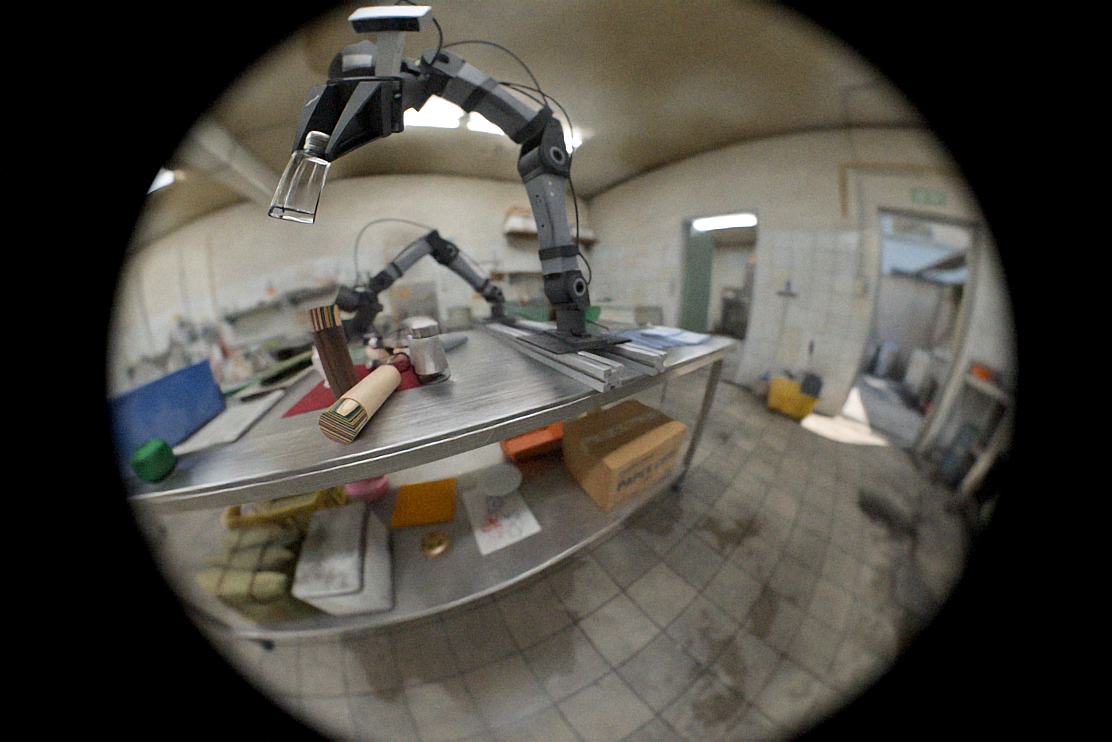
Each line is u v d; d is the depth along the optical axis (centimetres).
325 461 15.7
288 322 167.8
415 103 13.3
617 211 290.2
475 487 81.1
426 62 9.0
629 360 40.8
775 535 60.2
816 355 137.9
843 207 77.3
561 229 34.9
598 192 301.2
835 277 107.0
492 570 49.4
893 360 181.2
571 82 83.4
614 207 292.0
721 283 483.8
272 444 15.8
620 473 62.8
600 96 98.1
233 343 122.3
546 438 113.2
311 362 49.7
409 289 245.4
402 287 239.8
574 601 52.1
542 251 38.2
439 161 175.7
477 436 24.7
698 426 80.1
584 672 28.9
